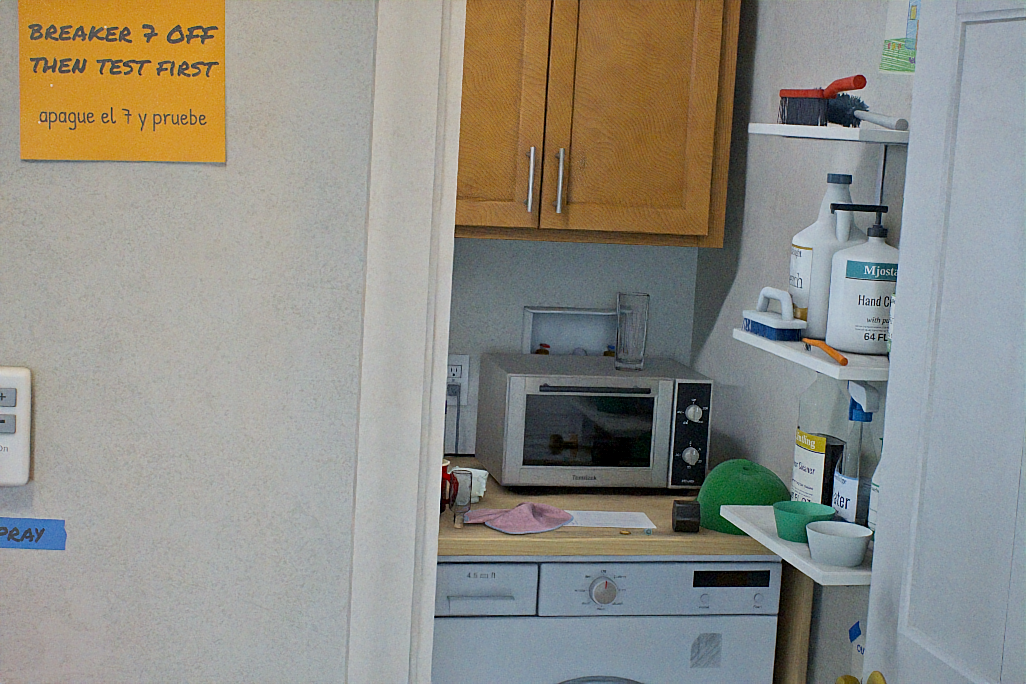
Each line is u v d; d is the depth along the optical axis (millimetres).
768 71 3578
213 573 1378
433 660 3150
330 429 1382
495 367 3520
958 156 2428
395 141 1346
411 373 1377
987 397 2319
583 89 3512
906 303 2554
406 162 1351
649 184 3566
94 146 1310
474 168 3482
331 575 1399
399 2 1330
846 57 3201
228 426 1364
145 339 1341
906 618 2535
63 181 1311
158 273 1336
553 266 3908
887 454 2603
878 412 3030
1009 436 2264
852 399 2957
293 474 1381
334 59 1342
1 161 1299
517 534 3119
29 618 1352
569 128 3513
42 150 1301
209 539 1374
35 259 1315
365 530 1381
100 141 1311
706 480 3297
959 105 2431
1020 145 2252
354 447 1389
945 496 2427
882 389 3017
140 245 1330
